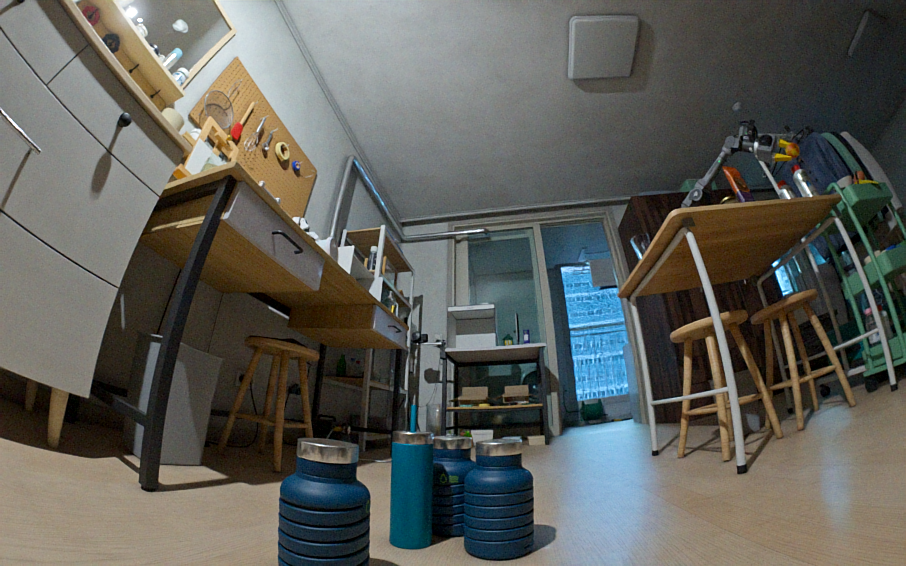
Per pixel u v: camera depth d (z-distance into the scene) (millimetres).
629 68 1914
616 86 2113
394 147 2748
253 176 1437
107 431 507
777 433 559
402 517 398
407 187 3218
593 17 1649
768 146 831
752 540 182
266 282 948
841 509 118
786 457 391
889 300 422
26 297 254
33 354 247
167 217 711
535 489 746
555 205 3379
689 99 2101
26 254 263
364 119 2473
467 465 513
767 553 141
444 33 1855
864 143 1902
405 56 2000
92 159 412
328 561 224
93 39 353
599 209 3382
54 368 284
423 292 3317
